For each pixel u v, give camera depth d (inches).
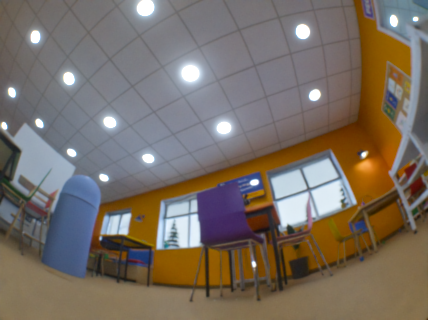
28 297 4.42
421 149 13.22
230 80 97.87
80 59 77.17
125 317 11.43
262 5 62.66
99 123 116.72
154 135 129.02
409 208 19.88
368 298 6.08
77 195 50.38
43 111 99.78
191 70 92.27
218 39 78.82
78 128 118.24
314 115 116.04
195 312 19.23
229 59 87.76
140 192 193.79
